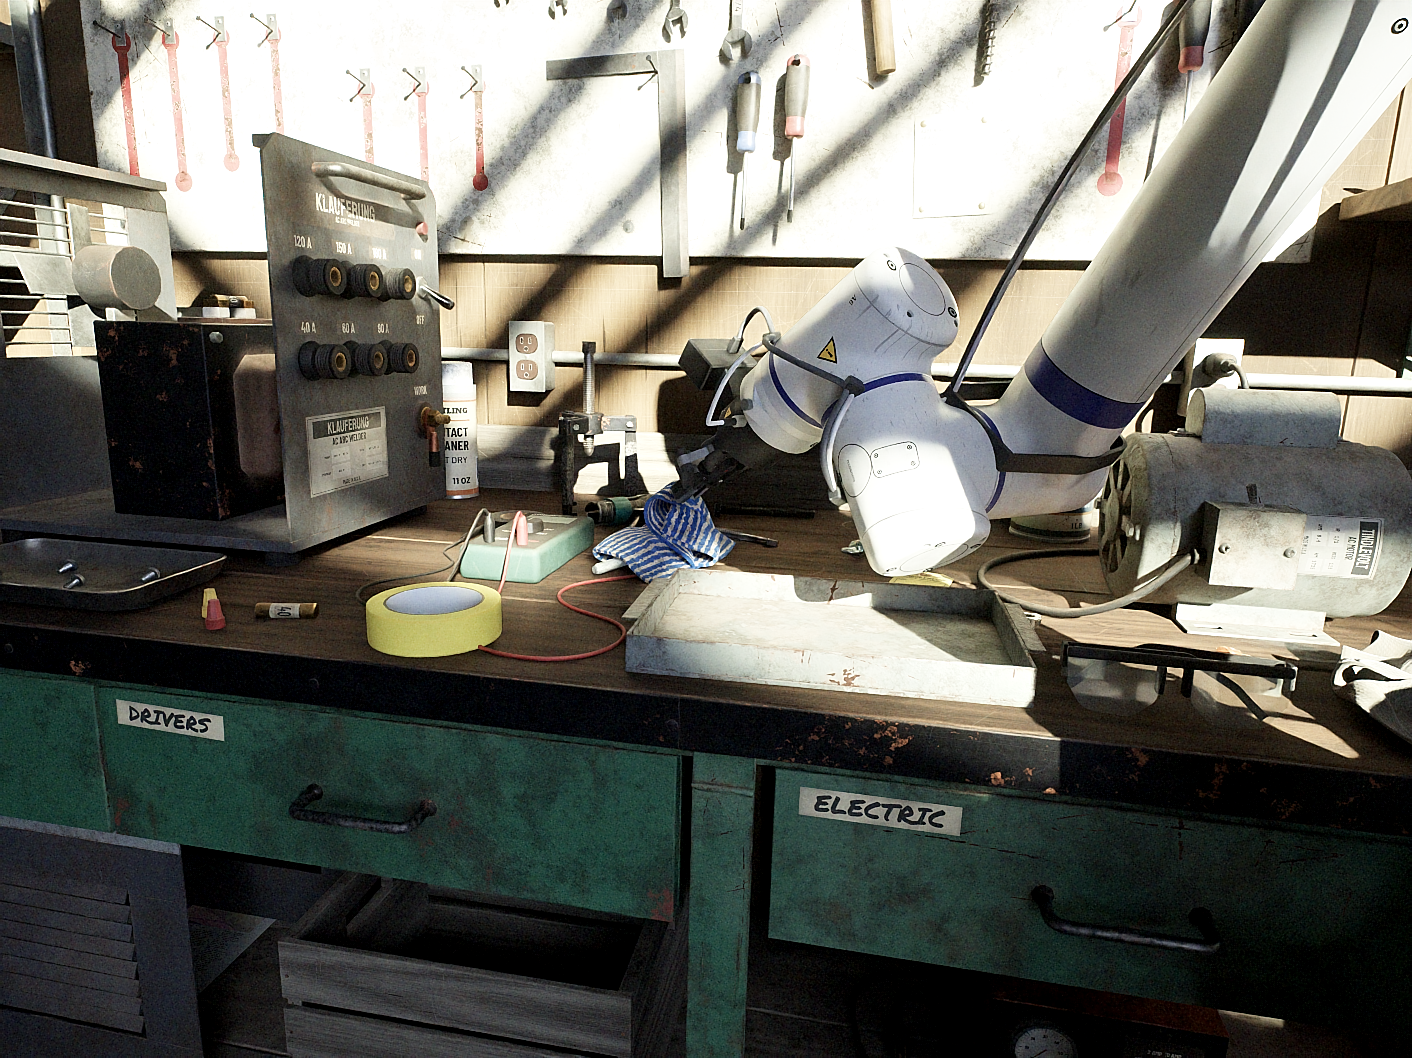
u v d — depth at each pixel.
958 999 1.282
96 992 1.055
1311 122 0.542
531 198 1.311
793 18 1.190
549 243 1.319
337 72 1.332
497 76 1.285
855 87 1.192
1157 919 0.659
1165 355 0.661
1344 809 0.559
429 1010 0.996
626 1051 0.958
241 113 1.376
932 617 0.817
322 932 1.074
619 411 1.374
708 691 0.648
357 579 0.903
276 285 0.866
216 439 0.984
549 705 0.659
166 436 0.990
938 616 0.820
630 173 1.275
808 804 0.696
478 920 1.337
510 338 1.333
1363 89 0.527
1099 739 0.589
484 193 1.324
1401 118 1.095
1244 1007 0.658
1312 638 0.789
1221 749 0.577
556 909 1.307
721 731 0.635
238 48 1.356
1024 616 0.742
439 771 0.761
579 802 0.739
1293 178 0.565
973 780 0.605
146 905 1.011
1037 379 0.718
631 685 0.655
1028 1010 1.050
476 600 0.771
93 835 1.006
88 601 0.750
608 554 0.978
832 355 0.729
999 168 1.177
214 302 1.028
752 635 0.756
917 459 0.681
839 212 1.228
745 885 0.713
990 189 1.182
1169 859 0.647
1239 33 1.066
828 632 0.769
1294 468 0.782
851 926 0.711
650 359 1.327
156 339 0.967
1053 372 0.704
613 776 0.727
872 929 0.708
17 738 0.850
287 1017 1.037
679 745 0.645
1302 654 0.758
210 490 0.992
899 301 0.689
